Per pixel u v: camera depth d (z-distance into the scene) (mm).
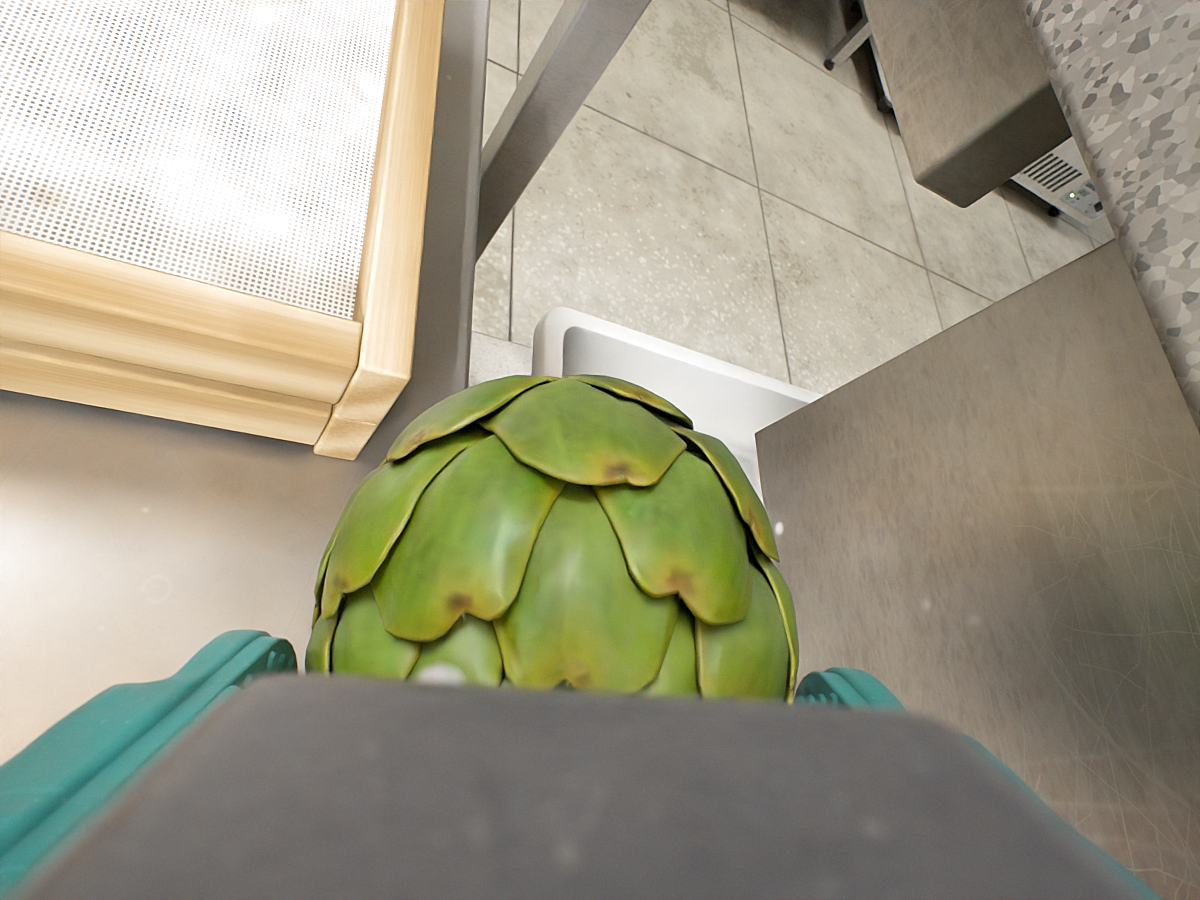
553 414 118
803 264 1685
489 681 94
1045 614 167
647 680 94
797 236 1719
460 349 368
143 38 274
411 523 108
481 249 647
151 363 233
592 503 107
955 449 195
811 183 1854
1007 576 176
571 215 1333
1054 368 176
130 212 246
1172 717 143
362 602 109
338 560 112
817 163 1912
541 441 111
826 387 1547
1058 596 165
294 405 268
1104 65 120
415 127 291
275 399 265
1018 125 175
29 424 259
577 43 459
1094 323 169
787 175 1805
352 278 282
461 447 121
